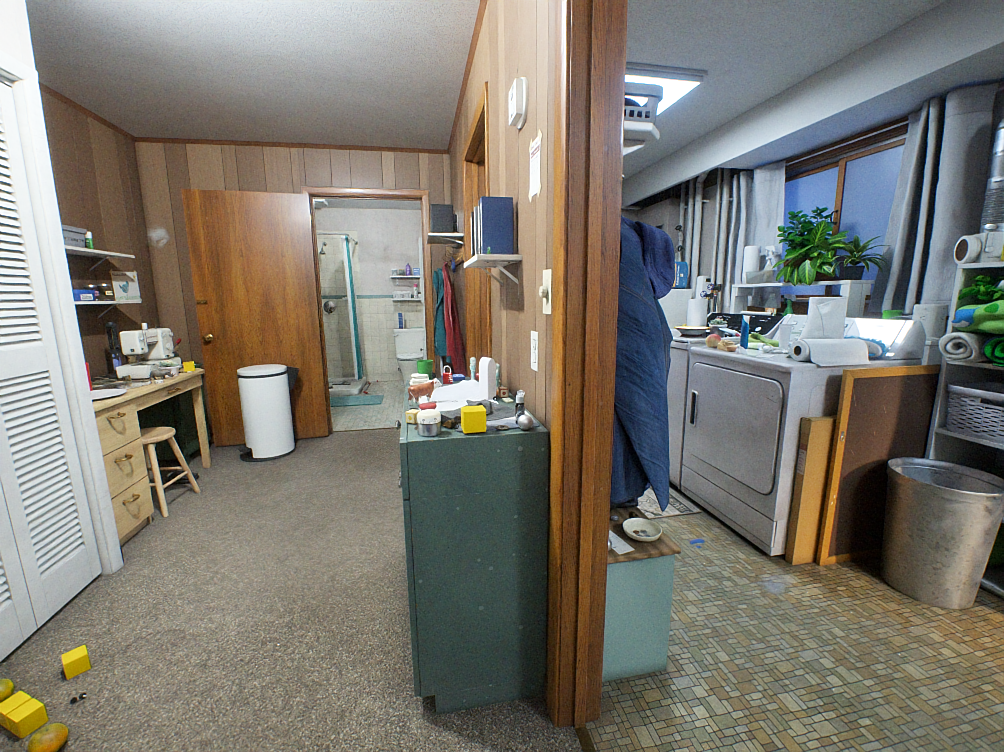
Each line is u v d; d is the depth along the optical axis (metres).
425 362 1.788
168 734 1.165
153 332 2.700
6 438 1.444
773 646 1.447
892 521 1.710
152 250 3.277
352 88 2.471
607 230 0.960
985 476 1.652
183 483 2.799
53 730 1.108
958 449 1.887
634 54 2.151
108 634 1.522
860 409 1.770
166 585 1.793
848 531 1.879
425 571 1.141
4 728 1.170
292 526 2.266
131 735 1.160
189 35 1.928
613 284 0.985
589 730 1.175
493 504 1.144
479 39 1.928
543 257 1.123
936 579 1.591
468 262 1.518
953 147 1.932
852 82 2.130
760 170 3.066
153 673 1.361
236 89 2.448
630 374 1.099
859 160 2.555
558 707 1.175
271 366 3.259
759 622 1.556
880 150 2.422
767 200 3.102
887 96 2.026
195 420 3.225
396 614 1.625
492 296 1.892
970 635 1.462
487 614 1.200
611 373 1.023
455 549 1.146
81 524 1.754
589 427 1.025
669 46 2.081
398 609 1.652
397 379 6.310
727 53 2.140
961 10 1.675
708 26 1.921
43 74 2.209
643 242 1.246
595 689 1.182
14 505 1.460
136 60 2.115
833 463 1.791
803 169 2.914
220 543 2.109
